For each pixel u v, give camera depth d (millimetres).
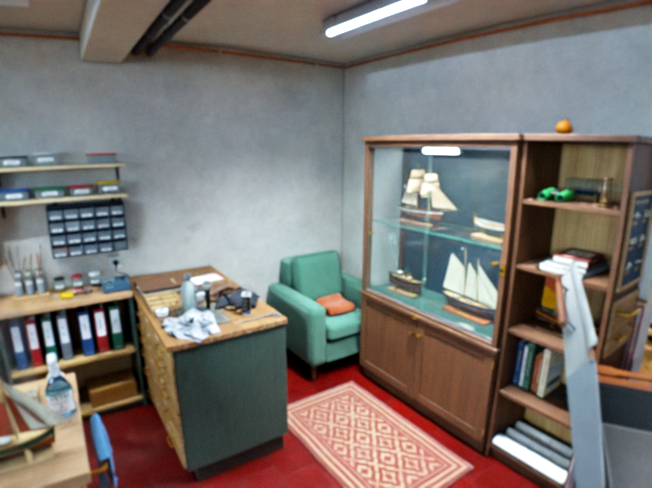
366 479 2057
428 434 2414
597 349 1656
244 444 2128
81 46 2224
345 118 3485
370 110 3210
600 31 1778
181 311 2177
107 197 2436
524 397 2035
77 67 2340
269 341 2096
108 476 2025
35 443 1065
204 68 2775
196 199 2925
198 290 2429
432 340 2424
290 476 2087
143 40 2196
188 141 2814
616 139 1486
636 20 1641
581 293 1083
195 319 1954
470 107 2453
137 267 2777
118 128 2543
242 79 2943
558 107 2009
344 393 2837
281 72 3104
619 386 1399
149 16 1608
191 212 2922
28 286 2298
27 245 2368
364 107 3265
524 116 2172
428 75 2686
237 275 3223
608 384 1416
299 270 3243
